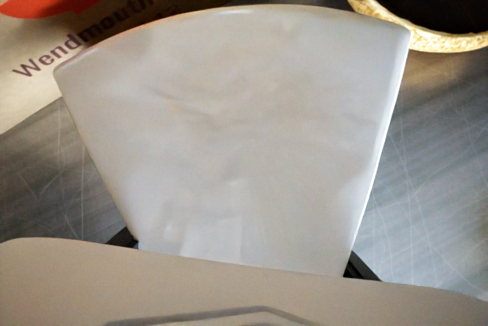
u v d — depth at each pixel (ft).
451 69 0.630
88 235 0.620
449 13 0.554
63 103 0.644
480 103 0.623
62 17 0.455
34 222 0.625
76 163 0.633
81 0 0.442
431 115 0.624
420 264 0.600
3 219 0.627
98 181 0.629
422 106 0.626
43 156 0.636
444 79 0.629
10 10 0.386
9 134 0.642
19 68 0.500
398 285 0.230
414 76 0.631
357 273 0.381
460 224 0.604
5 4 0.373
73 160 0.633
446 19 0.550
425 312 0.191
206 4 0.617
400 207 0.611
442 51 0.574
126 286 0.174
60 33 0.482
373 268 0.602
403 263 0.602
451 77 0.629
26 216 0.626
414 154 0.618
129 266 0.200
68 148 0.636
